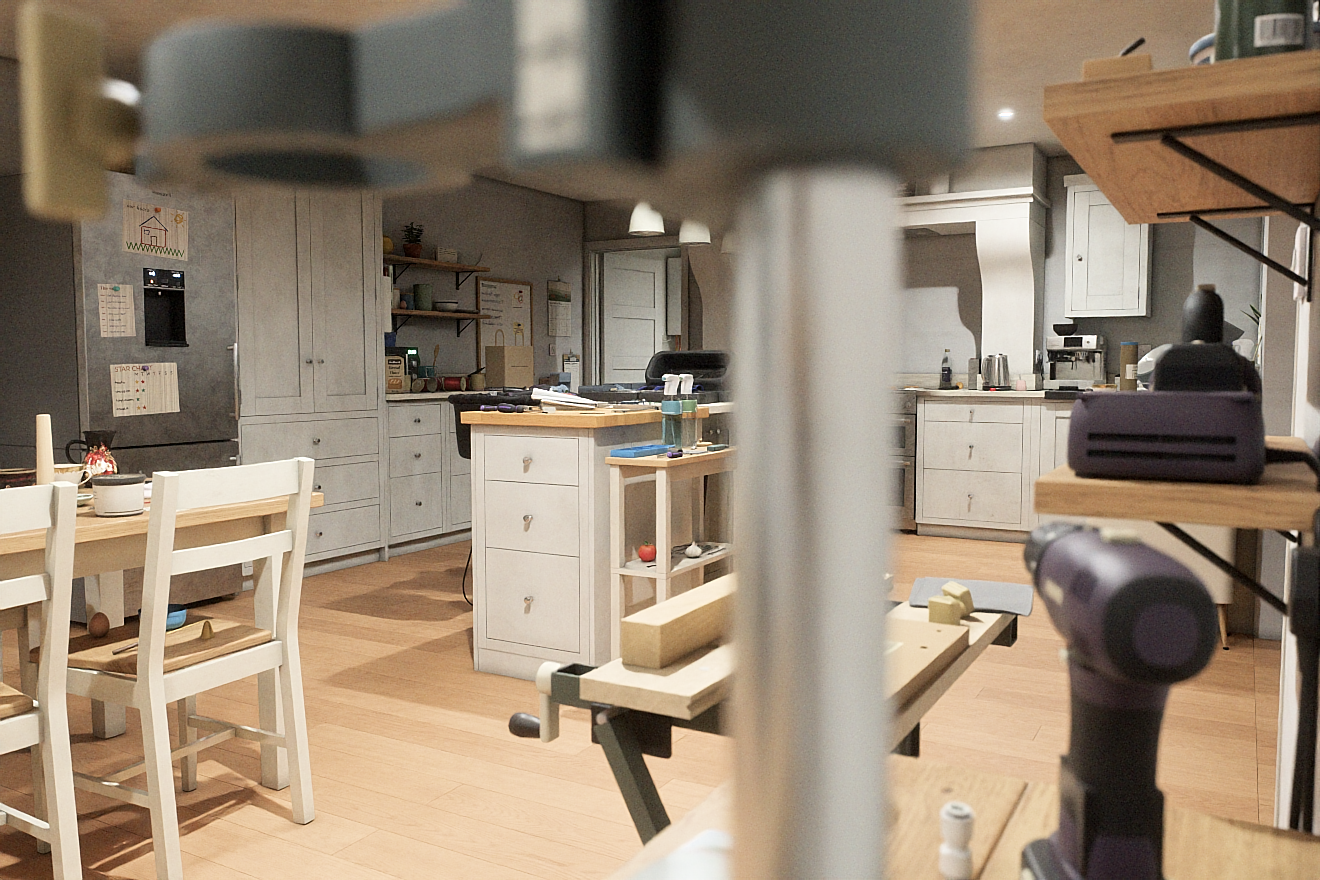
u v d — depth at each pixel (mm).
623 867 558
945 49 134
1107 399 738
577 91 145
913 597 1280
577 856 2250
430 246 6756
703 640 1071
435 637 4069
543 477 3430
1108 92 703
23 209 4209
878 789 149
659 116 150
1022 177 6154
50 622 1880
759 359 145
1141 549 437
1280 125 724
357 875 2166
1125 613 406
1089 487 723
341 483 5361
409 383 5911
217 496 2133
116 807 2502
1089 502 724
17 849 2284
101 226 4092
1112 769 450
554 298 7965
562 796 2564
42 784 2248
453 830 2376
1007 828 606
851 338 142
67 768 1923
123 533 2156
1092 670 483
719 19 134
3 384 4355
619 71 144
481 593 3590
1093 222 6120
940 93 133
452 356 6977
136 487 2217
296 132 180
